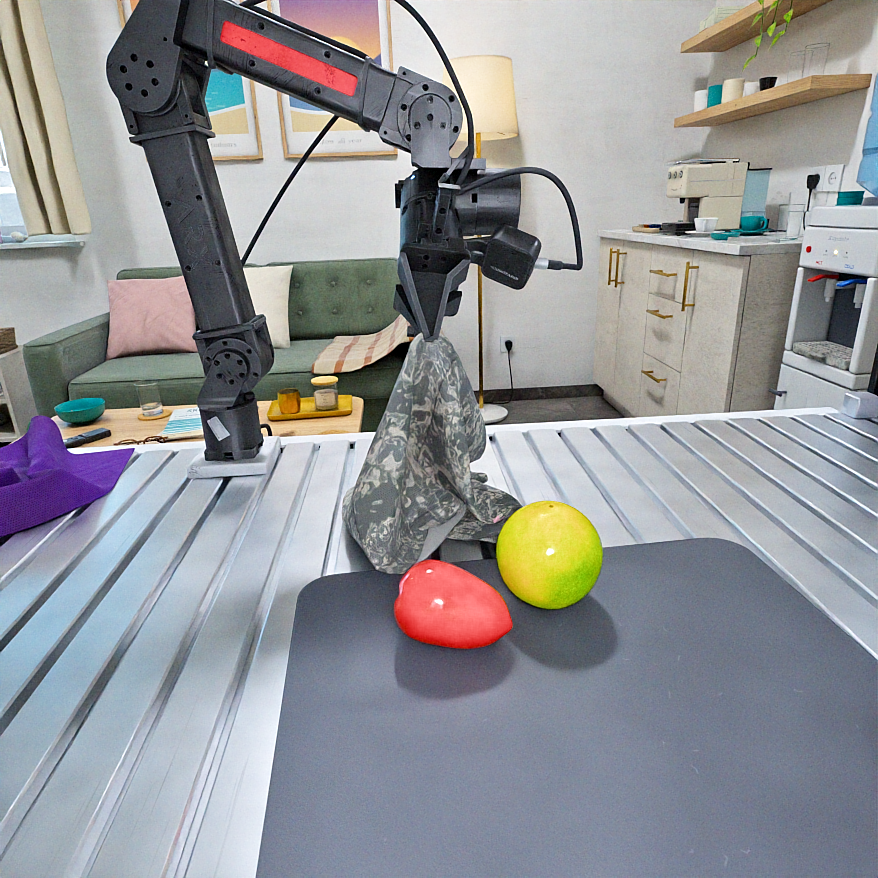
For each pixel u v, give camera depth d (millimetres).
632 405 2791
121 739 335
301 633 407
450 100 562
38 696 367
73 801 300
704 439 718
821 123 2172
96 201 2905
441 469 552
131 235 2968
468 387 546
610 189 3052
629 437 732
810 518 535
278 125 2848
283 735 328
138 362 2598
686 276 2116
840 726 321
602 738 319
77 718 357
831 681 351
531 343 3297
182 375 2398
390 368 2436
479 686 357
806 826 271
